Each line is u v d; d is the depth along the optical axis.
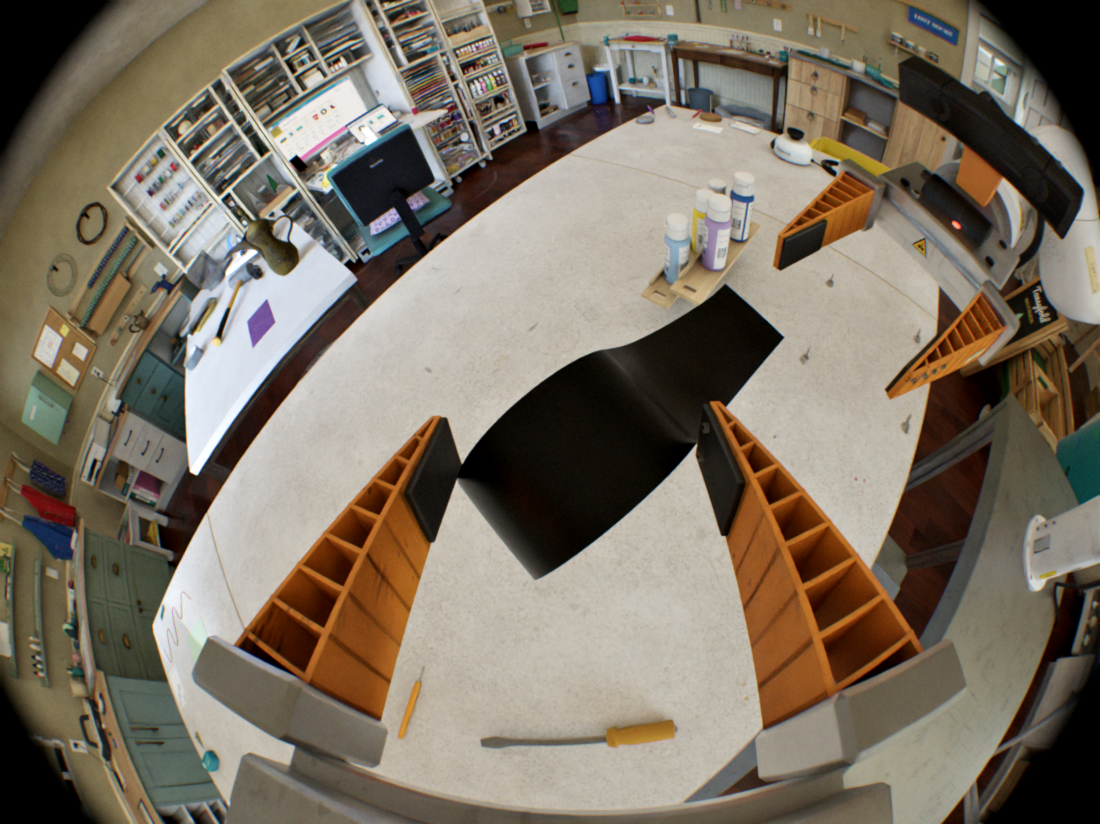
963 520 0.781
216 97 0.851
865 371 0.383
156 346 1.471
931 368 0.082
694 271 0.424
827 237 0.130
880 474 0.326
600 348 0.493
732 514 0.079
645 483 0.089
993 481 0.252
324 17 1.006
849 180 0.119
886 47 0.721
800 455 0.368
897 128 1.070
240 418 0.813
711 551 0.353
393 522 0.077
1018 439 0.232
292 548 0.472
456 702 0.336
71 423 1.052
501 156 2.623
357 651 0.055
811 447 0.368
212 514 0.553
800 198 0.551
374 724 0.052
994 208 0.062
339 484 0.500
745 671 0.286
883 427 0.346
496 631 0.367
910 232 0.108
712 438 0.091
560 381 0.097
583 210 0.641
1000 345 0.070
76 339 0.990
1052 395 0.449
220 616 0.446
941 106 0.050
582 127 2.624
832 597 0.053
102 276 1.028
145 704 0.555
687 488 0.389
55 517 0.785
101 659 0.522
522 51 2.196
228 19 0.604
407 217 1.446
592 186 0.677
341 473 0.507
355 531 0.078
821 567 0.057
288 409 0.604
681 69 2.251
